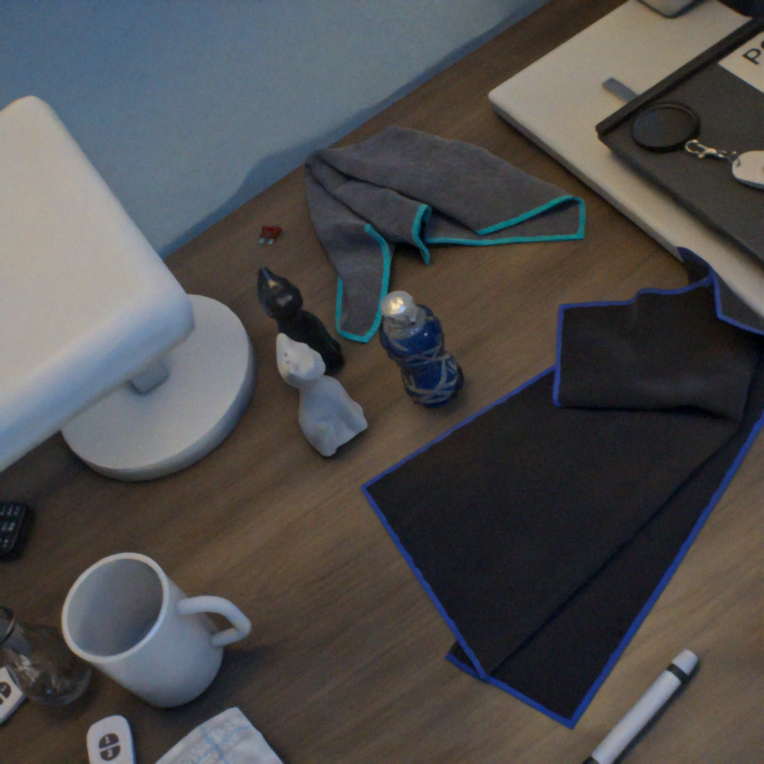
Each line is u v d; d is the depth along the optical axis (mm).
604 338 916
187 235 1164
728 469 828
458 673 804
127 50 1006
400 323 856
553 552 831
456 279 1005
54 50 970
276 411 983
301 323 943
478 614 822
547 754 753
